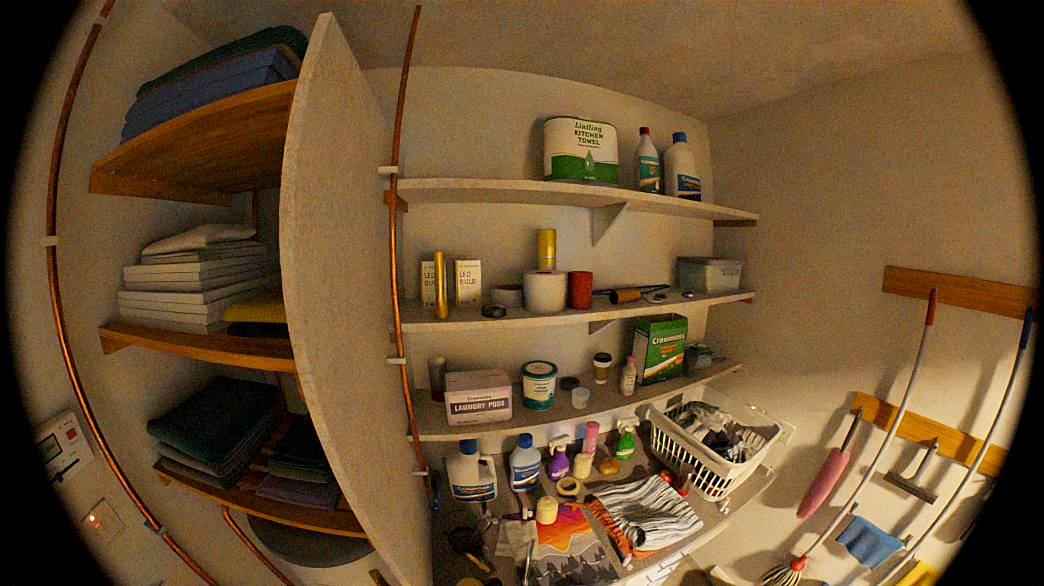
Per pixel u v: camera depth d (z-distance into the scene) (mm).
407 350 794
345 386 303
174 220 325
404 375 548
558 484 825
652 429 964
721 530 708
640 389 851
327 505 289
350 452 269
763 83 595
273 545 260
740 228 954
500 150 844
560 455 858
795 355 672
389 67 712
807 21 257
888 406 264
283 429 454
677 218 1043
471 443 743
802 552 319
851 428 361
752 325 891
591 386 901
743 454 706
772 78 547
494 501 758
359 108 340
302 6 328
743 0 306
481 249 866
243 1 217
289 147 191
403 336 752
